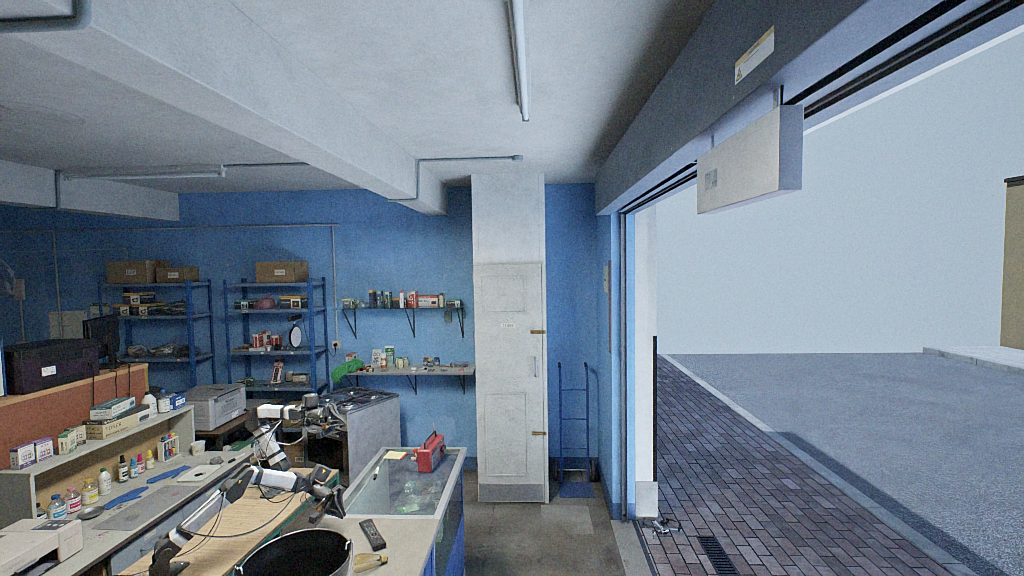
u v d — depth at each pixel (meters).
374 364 4.472
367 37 1.488
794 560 3.099
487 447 3.882
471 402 4.496
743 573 2.981
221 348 4.598
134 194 4.034
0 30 0.849
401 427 4.547
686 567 3.047
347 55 1.613
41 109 2.101
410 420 4.538
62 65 1.653
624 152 2.317
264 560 1.515
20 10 0.818
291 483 1.884
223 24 1.243
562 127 2.522
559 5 1.321
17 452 2.160
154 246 4.575
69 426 2.622
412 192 3.139
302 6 1.304
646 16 1.389
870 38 0.731
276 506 2.120
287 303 4.278
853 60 0.937
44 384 2.490
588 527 3.524
